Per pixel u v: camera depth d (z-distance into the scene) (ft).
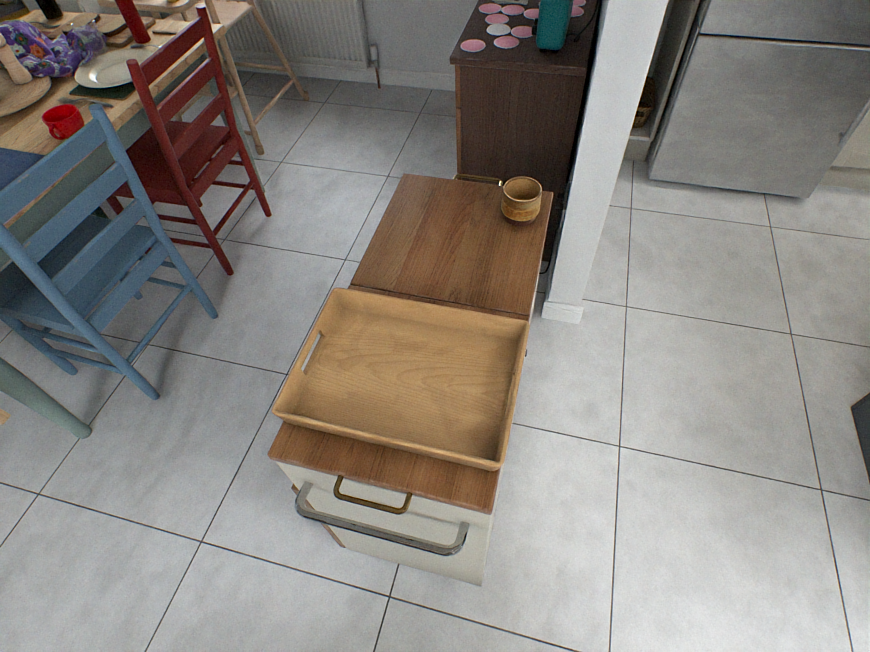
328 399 2.951
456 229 3.818
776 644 4.263
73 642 4.474
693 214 7.519
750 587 4.528
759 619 4.377
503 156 5.882
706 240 7.181
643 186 7.955
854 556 4.647
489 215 3.899
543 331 6.328
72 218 4.333
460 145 5.918
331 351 3.158
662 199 7.750
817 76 6.150
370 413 2.886
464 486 2.629
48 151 4.789
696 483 5.107
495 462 2.533
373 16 9.237
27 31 5.753
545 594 4.557
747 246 7.079
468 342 3.159
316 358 3.121
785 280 6.677
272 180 8.422
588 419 5.579
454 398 2.923
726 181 7.531
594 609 4.471
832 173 7.629
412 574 4.700
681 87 6.656
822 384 5.728
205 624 4.518
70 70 5.636
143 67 4.844
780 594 4.485
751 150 7.070
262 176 8.499
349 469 2.709
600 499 5.048
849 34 5.741
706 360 5.979
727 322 6.301
